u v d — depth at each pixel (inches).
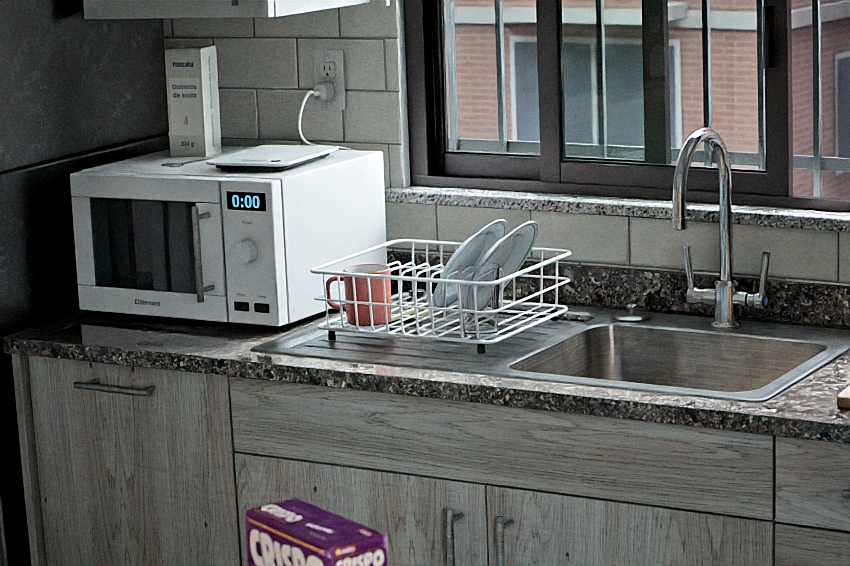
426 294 157.13
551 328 150.23
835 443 126.30
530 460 136.60
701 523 132.00
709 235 152.06
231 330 152.30
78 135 160.13
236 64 167.15
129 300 155.92
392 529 143.13
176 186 151.13
